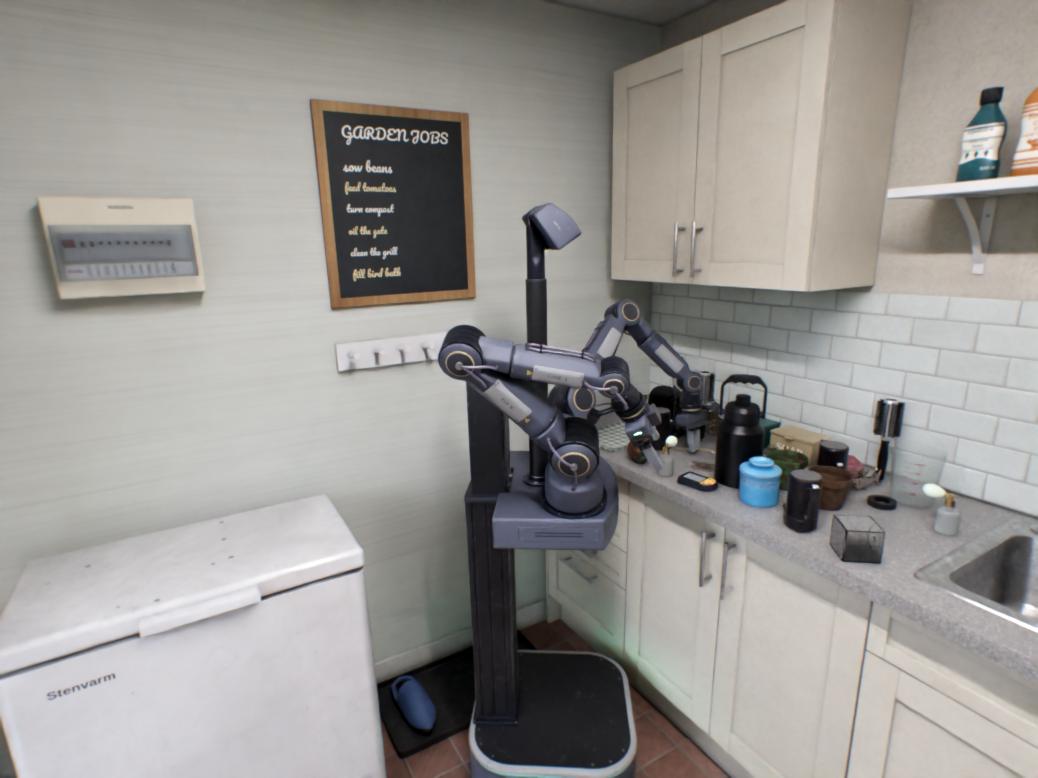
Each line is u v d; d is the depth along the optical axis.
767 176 1.561
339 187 1.717
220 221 1.595
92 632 1.205
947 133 1.464
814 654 1.371
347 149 1.706
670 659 1.835
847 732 1.318
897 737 1.226
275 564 1.416
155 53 1.447
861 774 1.304
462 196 1.919
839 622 1.293
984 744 1.077
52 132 1.381
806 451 1.778
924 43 1.479
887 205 1.608
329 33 1.634
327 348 1.817
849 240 1.564
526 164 2.034
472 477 1.495
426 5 1.751
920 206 1.539
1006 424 1.441
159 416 1.618
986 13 1.367
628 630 1.995
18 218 1.382
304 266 1.731
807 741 1.426
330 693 1.524
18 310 1.416
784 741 1.488
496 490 1.499
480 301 2.055
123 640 1.250
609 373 1.153
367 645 1.553
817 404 1.875
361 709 1.583
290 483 1.845
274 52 1.576
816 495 1.327
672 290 2.350
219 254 1.610
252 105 1.575
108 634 1.221
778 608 1.442
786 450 1.670
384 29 1.705
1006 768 1.060
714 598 1.618
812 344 1.857
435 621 2.243
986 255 1.428
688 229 1.818
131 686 1.269
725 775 1.762
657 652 1.887
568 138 2.098
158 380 1.598
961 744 1.119
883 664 1.219
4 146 1.345
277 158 1.634
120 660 1.247
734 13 1.926
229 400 1.702
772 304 1.963
